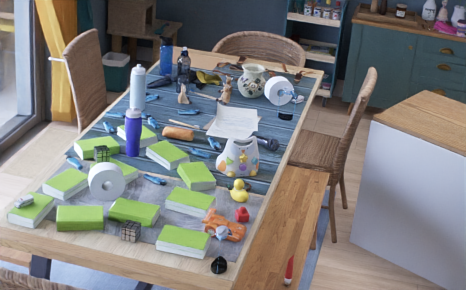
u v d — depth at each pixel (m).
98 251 2.689
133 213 2.860
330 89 6.020
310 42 6.089
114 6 5.864
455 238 3.764
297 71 4.549
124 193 3.071
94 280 3.720
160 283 2.597
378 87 5.689
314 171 4.007
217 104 3.919
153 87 4.126
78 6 5.276
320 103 6.067
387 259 4.099
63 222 2.767
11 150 4.892
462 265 3.780
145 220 2.843
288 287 3.062
